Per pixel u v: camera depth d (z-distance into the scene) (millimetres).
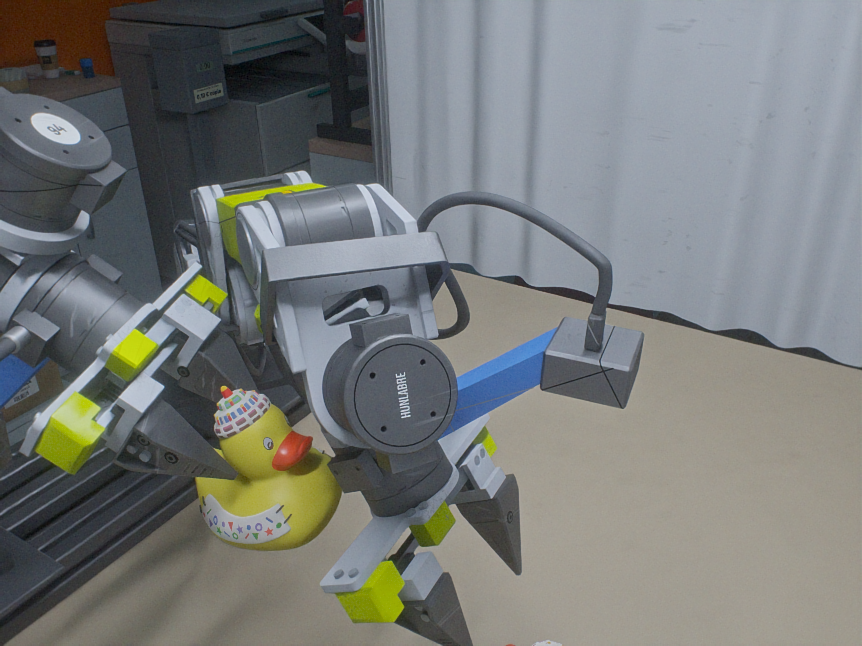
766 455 798
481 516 514
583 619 628
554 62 993
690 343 992
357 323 387
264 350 796
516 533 518
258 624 631
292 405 822
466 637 463
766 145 907
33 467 757
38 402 2189
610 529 713
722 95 907
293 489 462
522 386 407
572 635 615
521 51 1023
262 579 672
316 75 2974
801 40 849
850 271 906
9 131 380
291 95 2724
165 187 3026
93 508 694
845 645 601
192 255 767
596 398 386
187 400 812
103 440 779
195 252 772
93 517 692
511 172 1100
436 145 1144
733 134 914
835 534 701
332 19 1723
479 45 1041
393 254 405
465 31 1052
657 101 948
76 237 428
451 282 442
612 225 1043
